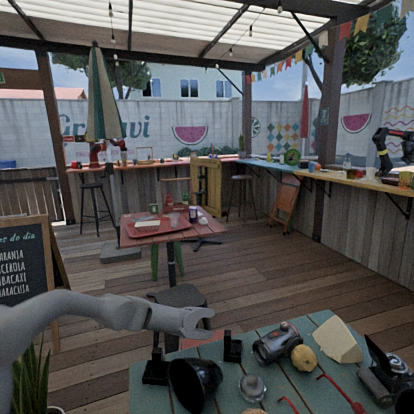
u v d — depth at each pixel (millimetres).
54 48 3713
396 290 2200
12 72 3638
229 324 1870
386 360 565
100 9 2909
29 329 373
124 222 1962
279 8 2194
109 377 1487
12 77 3649
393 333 1739
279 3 2190
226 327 1841
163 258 2950
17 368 945
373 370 655
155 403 609
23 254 1664
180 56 4247
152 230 1751
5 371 383
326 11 2595
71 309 455
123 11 2954
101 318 519
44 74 3709
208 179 3118
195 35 3662
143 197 4538
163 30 3430
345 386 636
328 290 2231
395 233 2256
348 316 1907
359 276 2430
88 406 1336
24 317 370
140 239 1617
